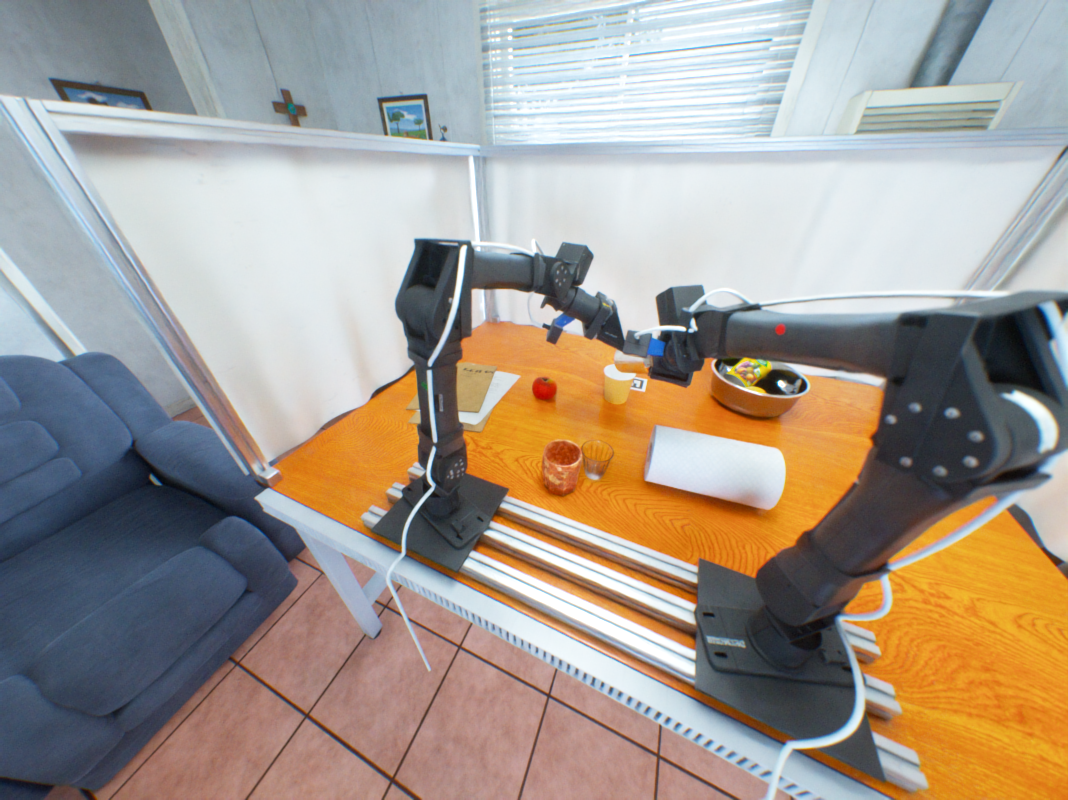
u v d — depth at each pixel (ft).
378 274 3.098
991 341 0.857
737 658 1.431
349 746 3.266
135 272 1.645
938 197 2.708
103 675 2.697
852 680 1.372
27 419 3.291
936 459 0.786
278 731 3.350
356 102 6.065
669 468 2.175
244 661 3.824
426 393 1.627
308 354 2.698
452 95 5.404
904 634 1.639
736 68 3.968
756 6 3.668
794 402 2.881
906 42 3.518
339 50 5.723
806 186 2.979
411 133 5.952
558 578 1.858
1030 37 3.243
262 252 2.246
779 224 3.199
